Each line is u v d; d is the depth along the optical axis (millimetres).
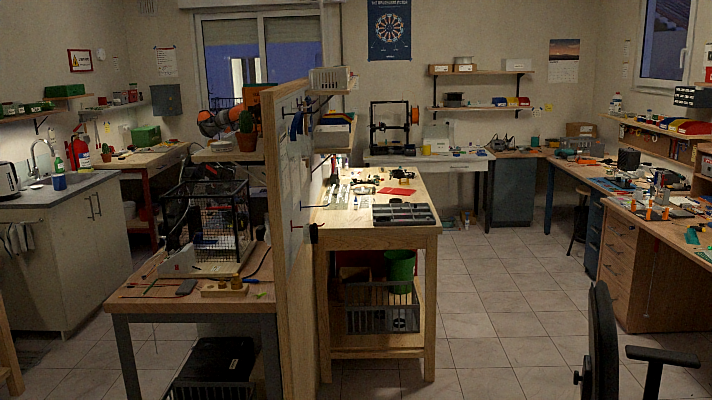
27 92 3453
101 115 4073
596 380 1287
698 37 3300
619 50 4402
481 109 4828
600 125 4828
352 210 2675
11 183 2934
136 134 4851
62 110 3544
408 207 2688
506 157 4658
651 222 2706
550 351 2852
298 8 4835
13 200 2922
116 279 3640
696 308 2922
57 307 3016
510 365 2739
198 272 1883
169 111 4962
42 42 3620
